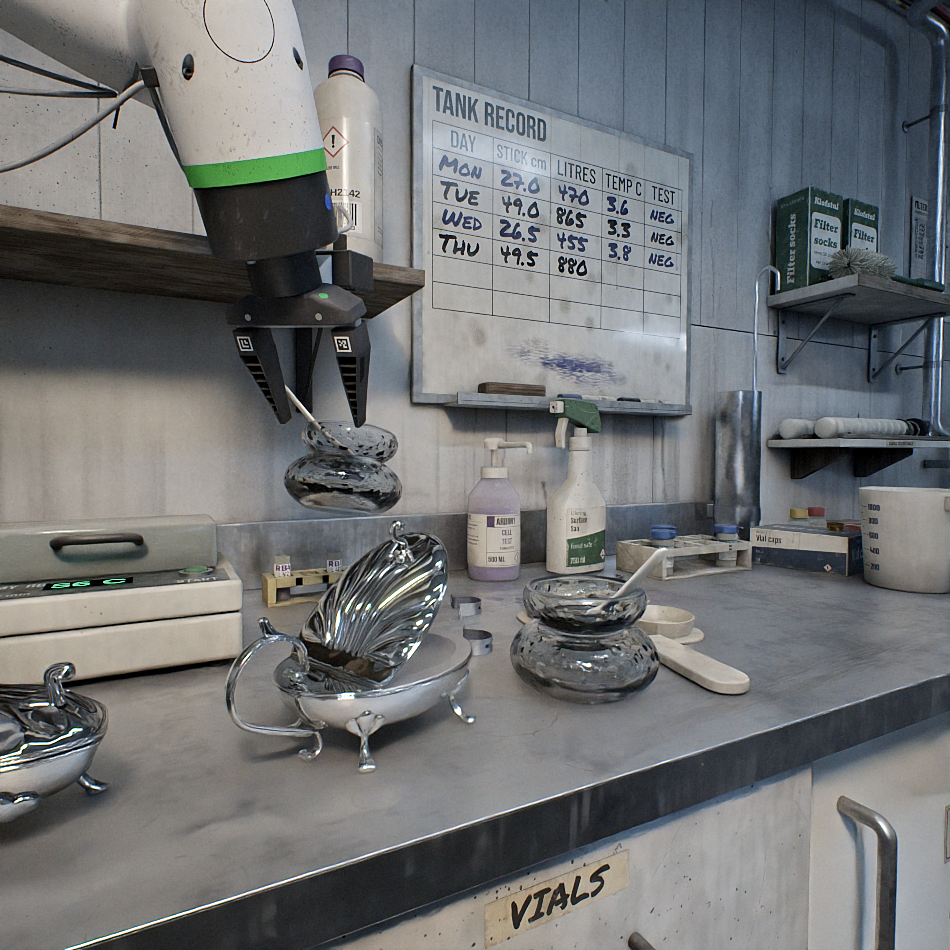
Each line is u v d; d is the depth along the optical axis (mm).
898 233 1515
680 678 498
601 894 360
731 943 416
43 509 716
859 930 549
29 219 539
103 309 738
